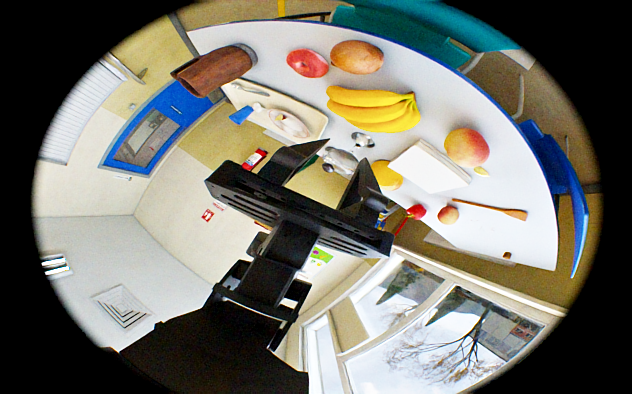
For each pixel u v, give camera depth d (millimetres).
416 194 573
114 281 717
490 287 481
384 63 153
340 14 124
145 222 1976
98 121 482
